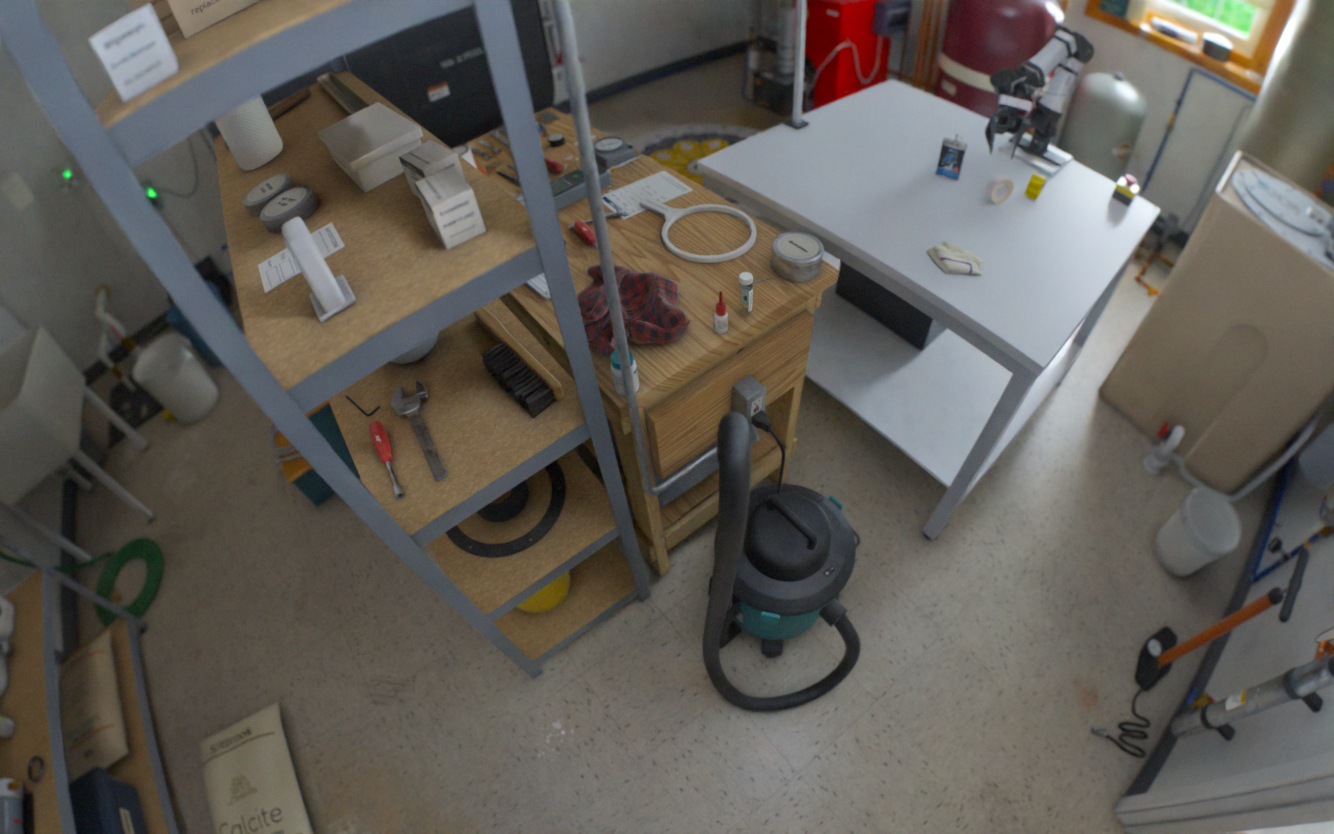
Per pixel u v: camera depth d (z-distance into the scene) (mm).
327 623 1807
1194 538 1411
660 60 4060
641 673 1641
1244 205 1242
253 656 1742
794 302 1220
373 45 2216
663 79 4145
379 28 455
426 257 752
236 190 1024
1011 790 1288
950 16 2176
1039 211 1409
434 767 1508
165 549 2037
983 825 1248
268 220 846
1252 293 1277
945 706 1467
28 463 1583
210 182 2715
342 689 1664
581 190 1497
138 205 406
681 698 1585
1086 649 1479
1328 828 914
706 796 1413
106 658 1550
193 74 376
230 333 545
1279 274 1168
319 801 1445
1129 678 1394
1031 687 1449
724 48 4302
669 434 1242
